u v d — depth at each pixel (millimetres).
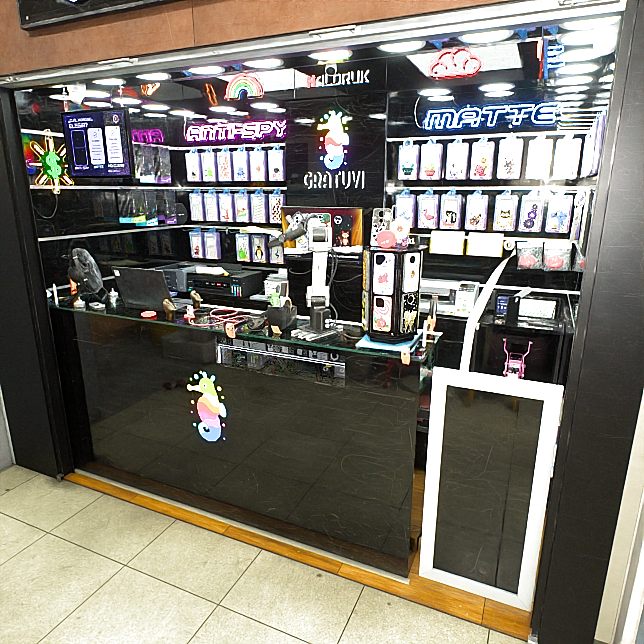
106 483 2676
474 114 2679
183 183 3650
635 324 1338
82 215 2910
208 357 2179
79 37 1886
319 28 1497
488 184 2767
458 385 1705
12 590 1960
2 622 1815
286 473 2156
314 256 1865
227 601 1910
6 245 2392
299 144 2964
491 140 2704
